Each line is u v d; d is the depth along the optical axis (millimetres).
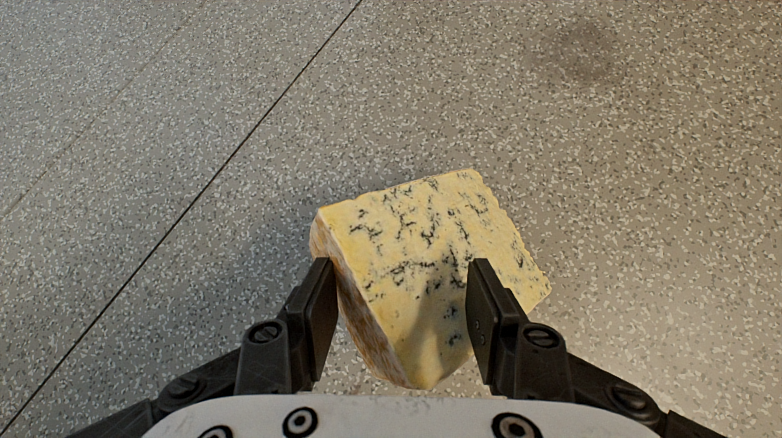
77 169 286
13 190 287
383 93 274
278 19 307
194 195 267
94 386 235
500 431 54
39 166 291
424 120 264
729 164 230
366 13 298
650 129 243
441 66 275
